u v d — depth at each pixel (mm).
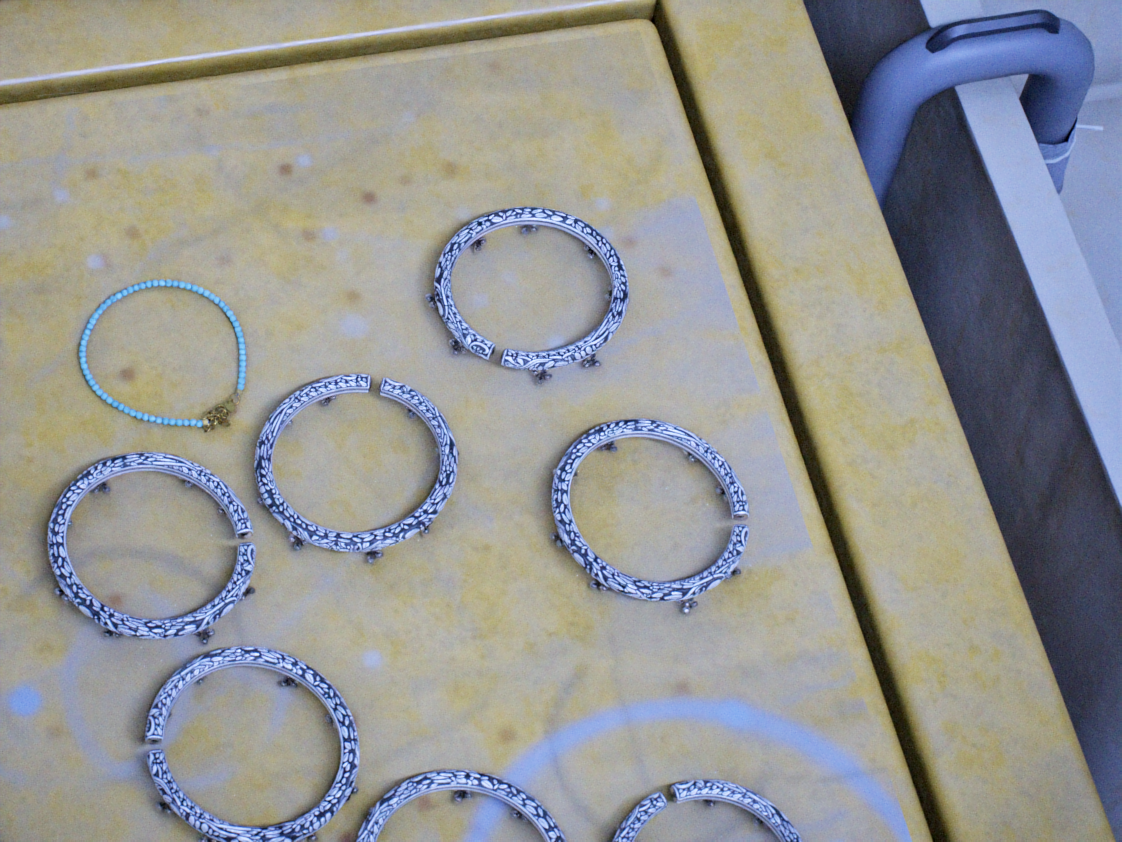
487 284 1181
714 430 1157
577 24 1271
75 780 1053
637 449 1149
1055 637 1381
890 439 1165
